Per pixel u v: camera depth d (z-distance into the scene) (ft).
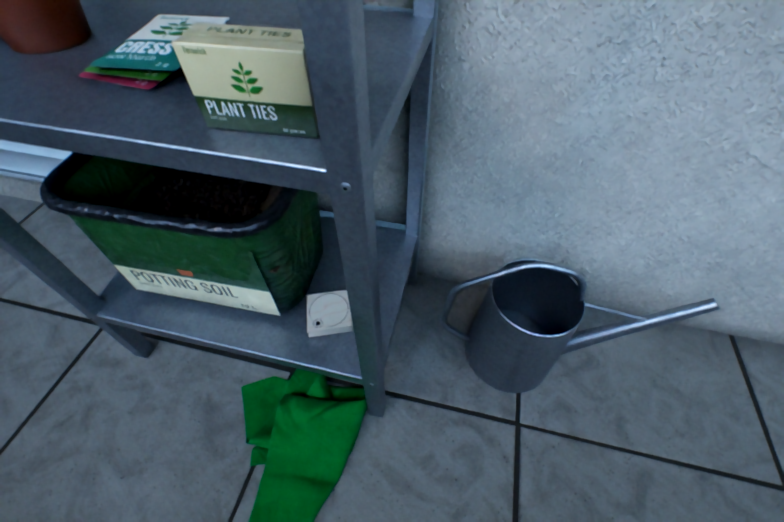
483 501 1.860
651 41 1.348
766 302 2.155
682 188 1.746
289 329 1.870
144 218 1.378
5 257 2.834
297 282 1.825
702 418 2.109
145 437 2.042
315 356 1.780
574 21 1.356
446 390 2.204
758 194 1.683
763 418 2.114
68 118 0.932
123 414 2.117
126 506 1.842
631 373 2.272
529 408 2.137
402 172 2.059
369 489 1.890
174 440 2.033
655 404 2.156
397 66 1.115
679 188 1.750
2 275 2.728
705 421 2.099
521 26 1.406
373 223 0.981
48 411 2.126
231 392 2.198
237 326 1.880
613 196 1.864
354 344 1.820
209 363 2.310
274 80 0.782
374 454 1.992
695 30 1.295
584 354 2.348
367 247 0.971
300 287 1.881
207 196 1.876
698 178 1.692
